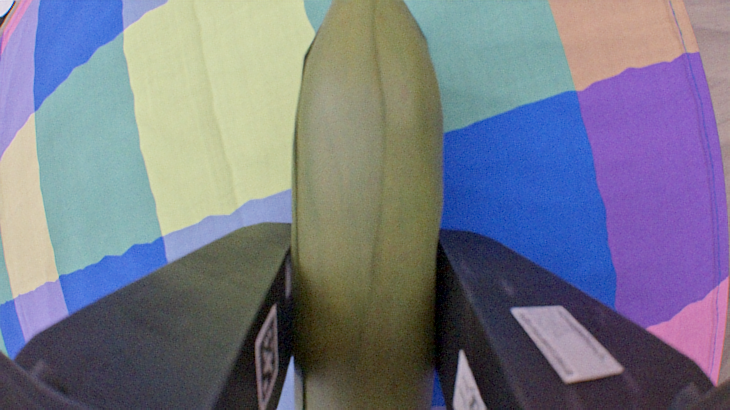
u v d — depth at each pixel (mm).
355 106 63
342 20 66
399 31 65
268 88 108
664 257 92
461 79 99
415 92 65
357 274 67
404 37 65
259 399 55
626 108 92
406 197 66
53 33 124
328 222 67
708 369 90
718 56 83
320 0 104
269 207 110
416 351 74
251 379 51
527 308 58
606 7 91
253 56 108
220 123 111
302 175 70
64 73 122
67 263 128
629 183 93
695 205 89
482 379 52
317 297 71
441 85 100
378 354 70
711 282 89
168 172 115
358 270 67
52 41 124
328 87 64
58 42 123
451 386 69
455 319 69
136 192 118
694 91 87
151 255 119
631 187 93
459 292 68
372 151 63
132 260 121
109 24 117
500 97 98
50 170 126
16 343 147
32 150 129
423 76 66
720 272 88
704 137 87
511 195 99
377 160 64
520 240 100
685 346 92
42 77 126
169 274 64
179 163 115
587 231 96
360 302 68
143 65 115
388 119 63
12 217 136
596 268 96
